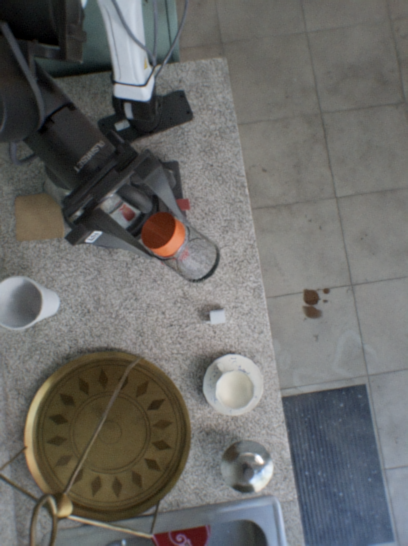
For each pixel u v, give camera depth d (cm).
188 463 76.4
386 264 169.7
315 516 160.0
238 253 80.1
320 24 178.5
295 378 164.9
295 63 176.8
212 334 78.7
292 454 161.9
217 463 76.5
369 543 159.5
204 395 77.6
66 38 29.4
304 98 175.4
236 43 177.1
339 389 164.5
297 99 175.3
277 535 75.3
